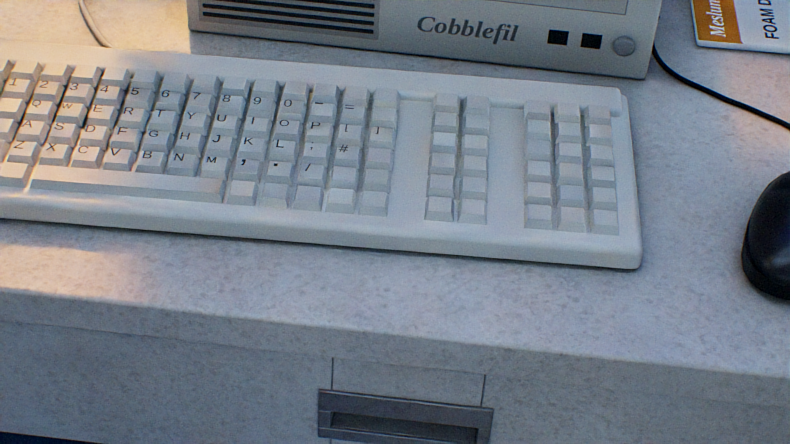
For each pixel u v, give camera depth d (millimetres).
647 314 786
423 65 962
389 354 777
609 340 769
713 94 950
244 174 825
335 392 820
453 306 783
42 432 877
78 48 915
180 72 892
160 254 803
